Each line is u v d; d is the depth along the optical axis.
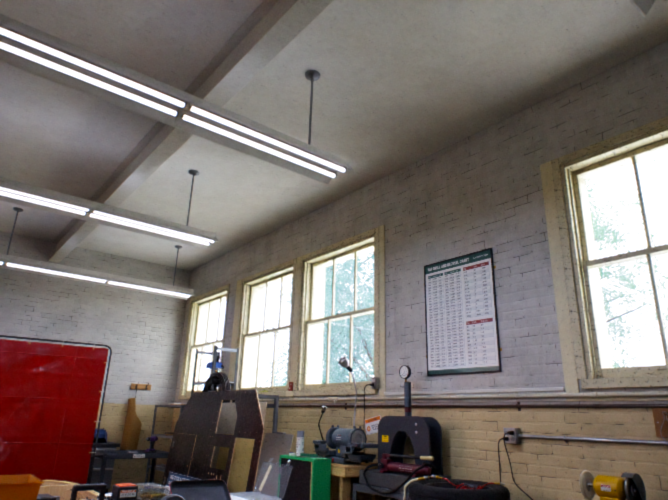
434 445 3.931
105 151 4.976
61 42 2.586
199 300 8.388
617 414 3.076
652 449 2.894
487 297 3.981
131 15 3.265
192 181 5.297
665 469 2.824
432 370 4.248
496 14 3.166
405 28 3.302
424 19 3.223
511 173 4.072
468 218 4.315
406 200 4.974
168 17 3.272
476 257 4.149
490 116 4.216
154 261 8.514
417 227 4.772
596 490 2.706
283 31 2.943
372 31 3.336
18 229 7.204
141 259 8.426
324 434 5.164
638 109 3.384
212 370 6.571
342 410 5.031
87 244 7.756
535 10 3.126
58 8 3.227
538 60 3.553
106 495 2.124
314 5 2.751
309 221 6.274
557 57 3.519
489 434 3.716
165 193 5.880
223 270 7.915
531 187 3.898
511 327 3.768
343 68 3.696
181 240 5.212
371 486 3.863
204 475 4.965
